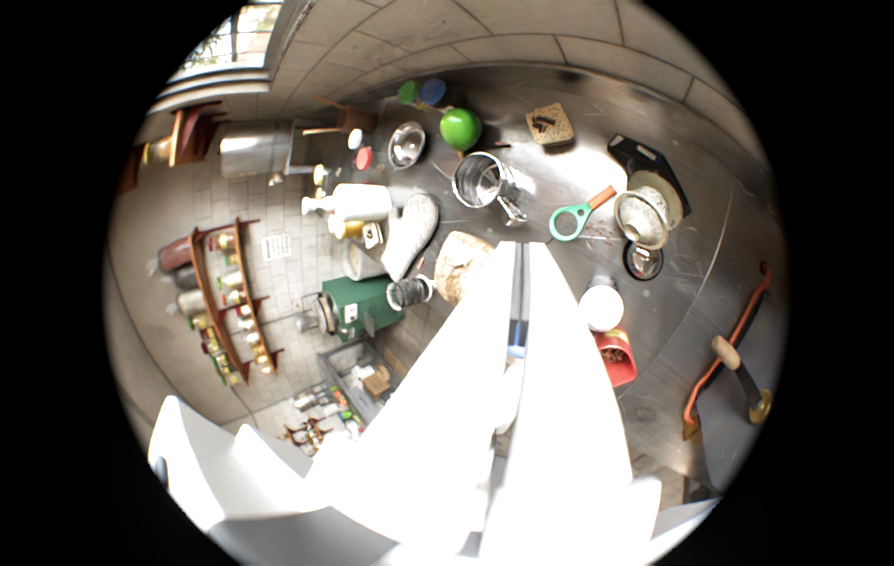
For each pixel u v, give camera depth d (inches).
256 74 9.71
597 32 2.83
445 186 20.10
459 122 13.37
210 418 41.31
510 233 17.13
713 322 6.73
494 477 61.47
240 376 48.49
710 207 5.74
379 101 23.26
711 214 5.82
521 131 13.85
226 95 8.91
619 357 11.79
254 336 49.59
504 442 69.77
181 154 8.69
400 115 21.43
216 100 8.54
